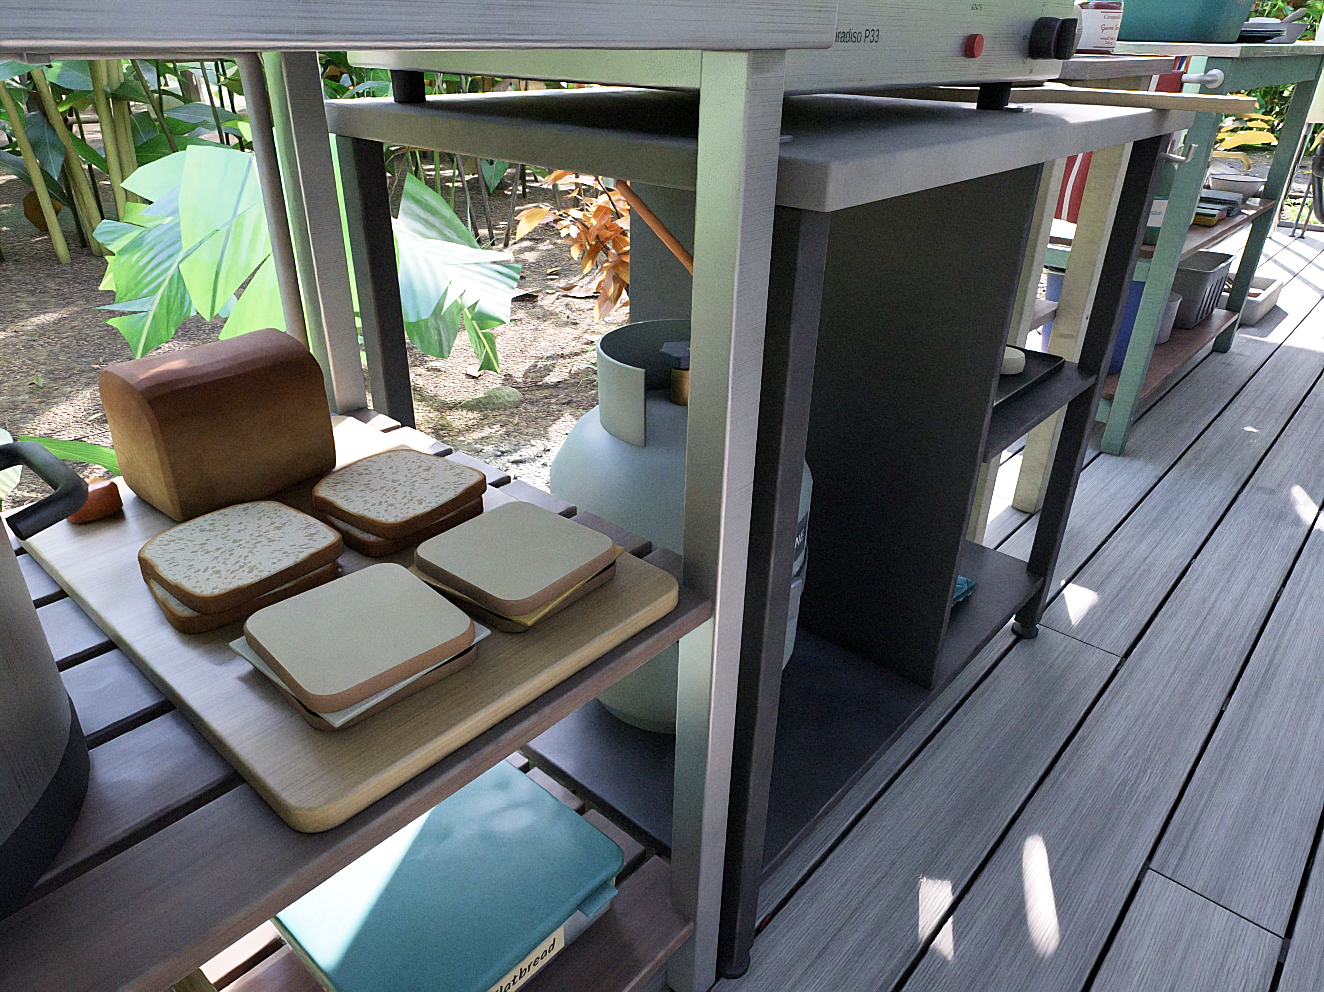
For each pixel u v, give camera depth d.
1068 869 1.056
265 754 0.483
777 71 0.506
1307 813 1.140
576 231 3.213
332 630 0.540
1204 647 1.446
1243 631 1.488
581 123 0.712
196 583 0.581
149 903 0.422
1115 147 1.510
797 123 0.747
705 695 0.697
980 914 1.000
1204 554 1.707
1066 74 1.221
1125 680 1.368
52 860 0.441
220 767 0.499
